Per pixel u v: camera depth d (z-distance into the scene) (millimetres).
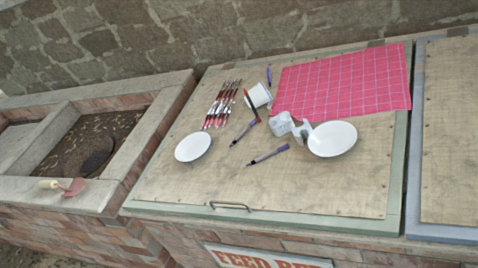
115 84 2078
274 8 1544
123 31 1950
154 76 1944
